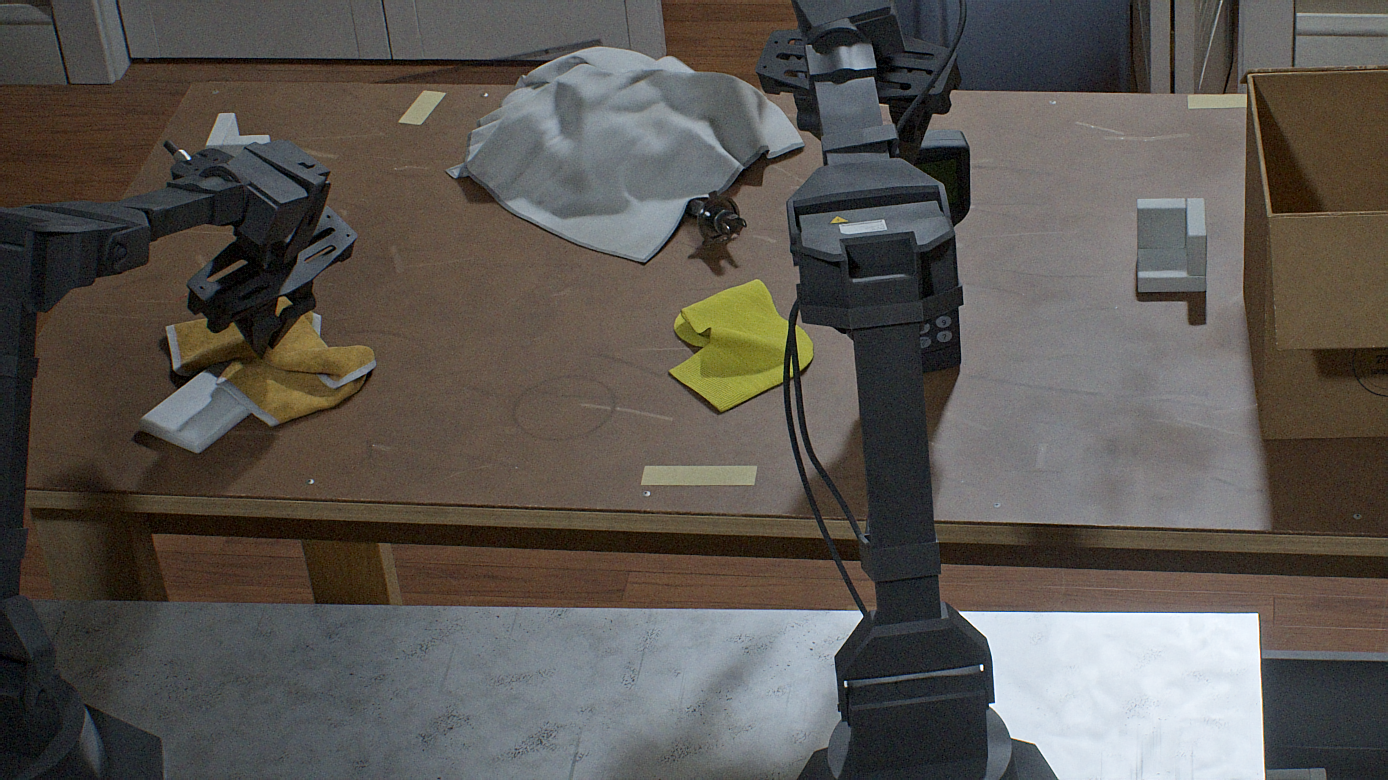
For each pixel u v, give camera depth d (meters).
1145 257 2.421
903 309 1.731
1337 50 4.256
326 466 2.270
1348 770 2.792
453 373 2.366
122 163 4.353
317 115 2.728
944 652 1.826
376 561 3.029
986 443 2.249
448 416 2.317
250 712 2.066
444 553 3.533
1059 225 2.498
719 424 2.288
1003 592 3.416
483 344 2.398
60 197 4.281
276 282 2.261
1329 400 2.207
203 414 2.313
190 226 2.041
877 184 1.805
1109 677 2.049
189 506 2.259
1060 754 1.987
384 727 2.046
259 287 2.272
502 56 4.513
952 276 1.751
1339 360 2.185
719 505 2.203
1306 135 2.310
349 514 2.243
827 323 1.741
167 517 2.374
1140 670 2.053
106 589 2.379
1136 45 4.306
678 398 2.320
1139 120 2.636
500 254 2.510
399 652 2.113
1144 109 2.651
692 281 2.458
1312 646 3.305
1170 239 2.423
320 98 2.755
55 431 2.329
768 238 2.507
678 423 2.292
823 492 2.209
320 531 2.362
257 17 4.525
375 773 2.007
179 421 2.307
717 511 2.197
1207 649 2.068
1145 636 2.083
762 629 2.113
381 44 4.526
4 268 1.862
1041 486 2.200
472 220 2.558
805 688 2.057
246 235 2.113
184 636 2.140
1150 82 3.925
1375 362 2.185
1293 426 2.222
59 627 2.156
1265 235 2.135
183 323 2.430
